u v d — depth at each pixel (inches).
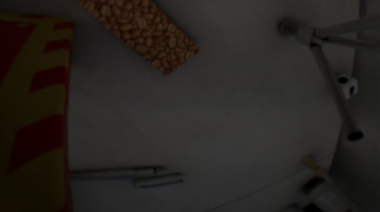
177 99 10.66
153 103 10.22
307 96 14.46
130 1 8.05
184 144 11.67
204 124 11.77
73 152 9.21
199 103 11.23
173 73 10.19
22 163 1.97
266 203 17.88
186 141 11.66
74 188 9.72
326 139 17.58
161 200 12.46
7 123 2.46
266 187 16.68
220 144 12.73
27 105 2.96
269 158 15.18
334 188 17.92
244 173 14.68
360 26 7.12
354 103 18.10
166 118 10.73
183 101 10.82
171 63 9.39
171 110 10.71
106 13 7.82
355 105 18.04
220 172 13.62
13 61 4.01
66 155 3.43
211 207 14.78
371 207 17.97
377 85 15.80
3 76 3.42
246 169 14.59
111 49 8.79
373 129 16.78
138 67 9.46
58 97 3.47
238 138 13.15
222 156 13.15
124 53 9.05
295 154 16.41
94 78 8.80
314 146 17.17
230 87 11.68
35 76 3.78
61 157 2.41
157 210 12.65
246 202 16.41
